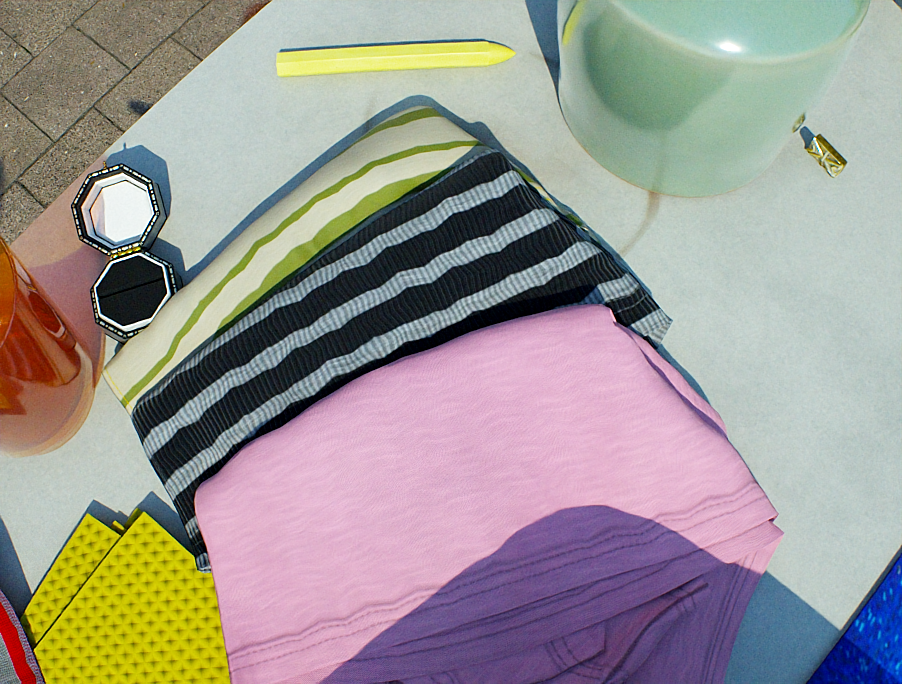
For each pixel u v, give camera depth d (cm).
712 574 37.8
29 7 147.9
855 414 41.7
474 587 35.7
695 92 36.3
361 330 39.2
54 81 142.2
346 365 38.7
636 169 44.0
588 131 44.4
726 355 42.8
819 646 38.2
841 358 42.6
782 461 41.1
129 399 41.6
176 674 37.4
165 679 37.3
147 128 47.4
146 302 42.0
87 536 39.6
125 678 37.3
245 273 41.7
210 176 46.4
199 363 40.3
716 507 37.5
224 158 46.7
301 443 37.1
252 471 37.6
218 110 47.7
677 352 42.9
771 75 34.7
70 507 40.9
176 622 38.1
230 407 39.6
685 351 42.9
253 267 41.7
